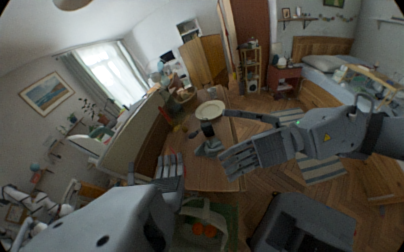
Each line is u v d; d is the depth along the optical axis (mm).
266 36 983
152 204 68
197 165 349
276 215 335
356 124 53
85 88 1091
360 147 57
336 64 491
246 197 713
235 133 415
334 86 506
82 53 949
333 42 542
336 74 475
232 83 2243
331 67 529
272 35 912
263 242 272
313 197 454
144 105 435
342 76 398
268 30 908
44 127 507
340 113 67
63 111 792
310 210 265
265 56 1228
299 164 678
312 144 99
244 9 760
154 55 2452
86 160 1089
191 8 1473
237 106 1583
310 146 103
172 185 144
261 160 171
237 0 683
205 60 1114
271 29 866
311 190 495
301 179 594
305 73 854
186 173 341
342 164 436
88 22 617
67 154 801
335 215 173
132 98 2379
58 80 657
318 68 687
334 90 518
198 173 326
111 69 1637
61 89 727
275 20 705
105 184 1302
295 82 1054
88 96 1221
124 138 310
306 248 113
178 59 2553
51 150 543
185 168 353
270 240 326
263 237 290
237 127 1288
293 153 141
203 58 1102
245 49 1135
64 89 776
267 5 646
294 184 601
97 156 222
